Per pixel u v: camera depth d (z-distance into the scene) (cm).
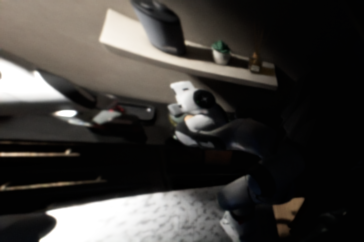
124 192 145.8
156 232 97.9
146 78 119.1
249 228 105.8
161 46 93.8
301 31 114.7
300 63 130.3
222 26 104.6
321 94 112.2
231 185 83.5
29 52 111.3
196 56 103.0
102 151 114.0
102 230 95.0
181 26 93.1
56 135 105.7
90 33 104.8
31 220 66.0
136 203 101.6
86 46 108.2
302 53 125.2
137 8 86.3
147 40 96.6
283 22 108.9
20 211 142.1
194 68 98.0
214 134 68.3
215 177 182.0
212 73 101.4
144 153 119.6
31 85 81.2
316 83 124.9
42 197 134.9
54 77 84.7
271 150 63.4
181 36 94.1
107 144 109.1
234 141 66.3
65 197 138.4
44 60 113.2
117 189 141.6
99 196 143.8
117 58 111.3
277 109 157.2
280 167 60.7
